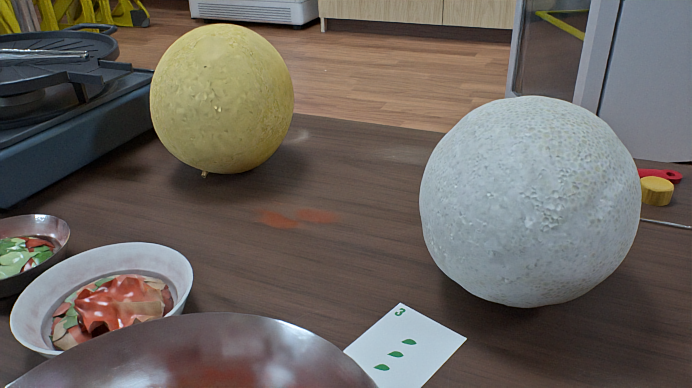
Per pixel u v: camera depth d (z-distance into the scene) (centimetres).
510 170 32.5
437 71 201.2
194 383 29.8
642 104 120.1
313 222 51.2
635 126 122.7
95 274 42.4
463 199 33.9
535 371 34.9
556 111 34.7
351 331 38.5
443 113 164.1
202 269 45.3
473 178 33.6
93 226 51.6
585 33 115.3
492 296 36.0
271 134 55.1
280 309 40.7
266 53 53.9
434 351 36.5
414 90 183.2
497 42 235.5
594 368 35.0
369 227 50.2
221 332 29.2
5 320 40.5
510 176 32.4
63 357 26.8
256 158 56.1
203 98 50.8
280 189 57.0
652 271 43.5
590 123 34.4
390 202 54.0
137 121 66.3
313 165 61.7
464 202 33.8
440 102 172.4
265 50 54.0
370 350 36.8
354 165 61.5
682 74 117.2
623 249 34.0
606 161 32.8
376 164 61.5
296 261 45.9
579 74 119.0
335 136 68.8
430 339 37.5
